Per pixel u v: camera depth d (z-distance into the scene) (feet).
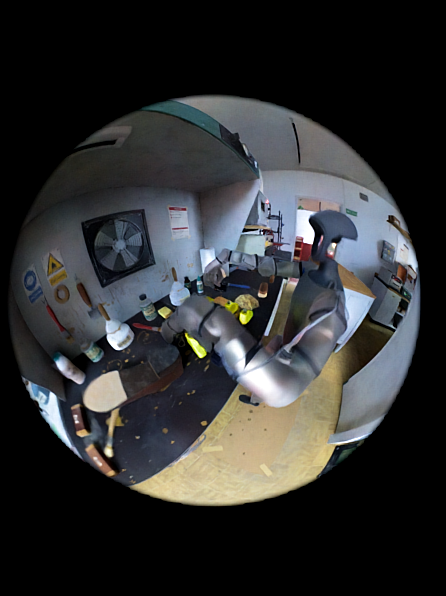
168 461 0.289
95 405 0.361
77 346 0.991
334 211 0.442
